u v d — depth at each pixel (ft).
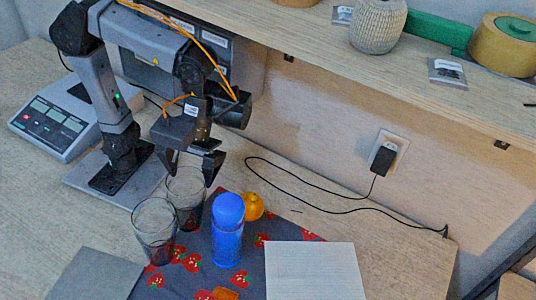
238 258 2.772
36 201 3.020
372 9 1.730
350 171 3.342
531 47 1.743
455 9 2.180
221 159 2.607
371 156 3.106
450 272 2.969
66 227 2.893
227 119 2.396
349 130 3.080
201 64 2.192
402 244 3.099
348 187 3.472
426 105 1.721
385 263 2.964
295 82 3.069
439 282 2.901
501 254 3.047
